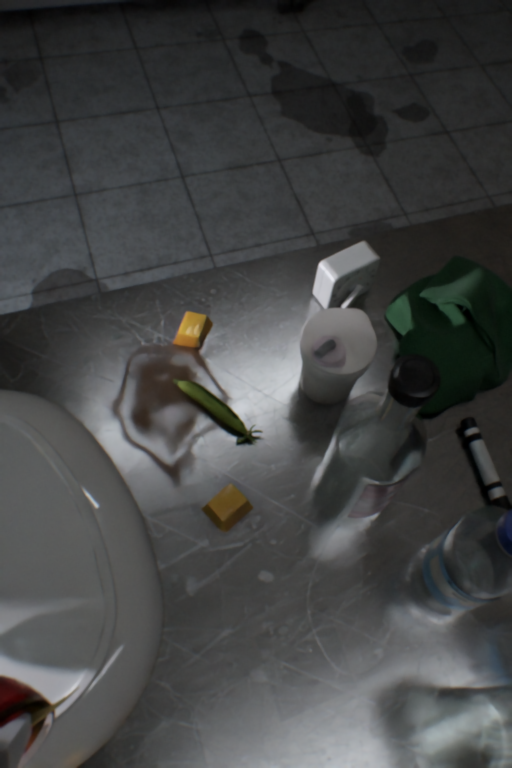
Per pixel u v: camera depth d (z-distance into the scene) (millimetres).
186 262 1710
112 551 546
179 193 1831
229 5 2331
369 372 708
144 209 1781
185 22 2240
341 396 665
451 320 725
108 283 1638
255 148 1972
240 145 1969
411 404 418
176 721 513
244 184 1887
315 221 1855
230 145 1962
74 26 2138
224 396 665
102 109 1958
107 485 580
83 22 2156
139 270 1673
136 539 563
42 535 542
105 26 2163
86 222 1727
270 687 535
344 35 2344
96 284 1631
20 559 530
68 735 478
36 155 1822
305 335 613
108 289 1628
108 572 532
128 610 526
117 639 512
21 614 510
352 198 1925
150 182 1835
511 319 748
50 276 1622
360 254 706
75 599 521
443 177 2034
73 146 1861
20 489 559
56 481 567
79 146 1865
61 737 476
